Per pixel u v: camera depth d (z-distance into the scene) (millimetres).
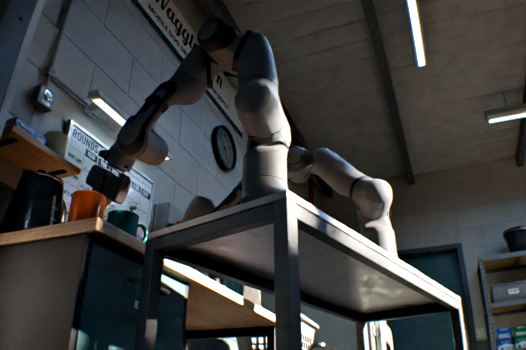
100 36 1975
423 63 3137
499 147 4567
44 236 1023
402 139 4257
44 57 1641
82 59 1839
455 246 4606
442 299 1383
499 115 3663
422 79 3680
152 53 2365
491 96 3832
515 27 3096
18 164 1436
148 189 2093
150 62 2331
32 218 1190
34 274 1000
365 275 1260
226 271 1182
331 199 5383
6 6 1177
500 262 4166
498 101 3888
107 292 1009
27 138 1309
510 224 4469
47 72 1612
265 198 855
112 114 1823
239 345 2190
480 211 4649
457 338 1471
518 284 3870
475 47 3323
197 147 2659
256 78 1201
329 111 4092
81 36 1855
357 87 3790
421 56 3076
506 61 3434
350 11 3080
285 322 731
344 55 3459
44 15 1671
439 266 4688
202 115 2797
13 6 1200
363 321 1704
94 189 1511
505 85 3689
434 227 4776
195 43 2849
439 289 1386
